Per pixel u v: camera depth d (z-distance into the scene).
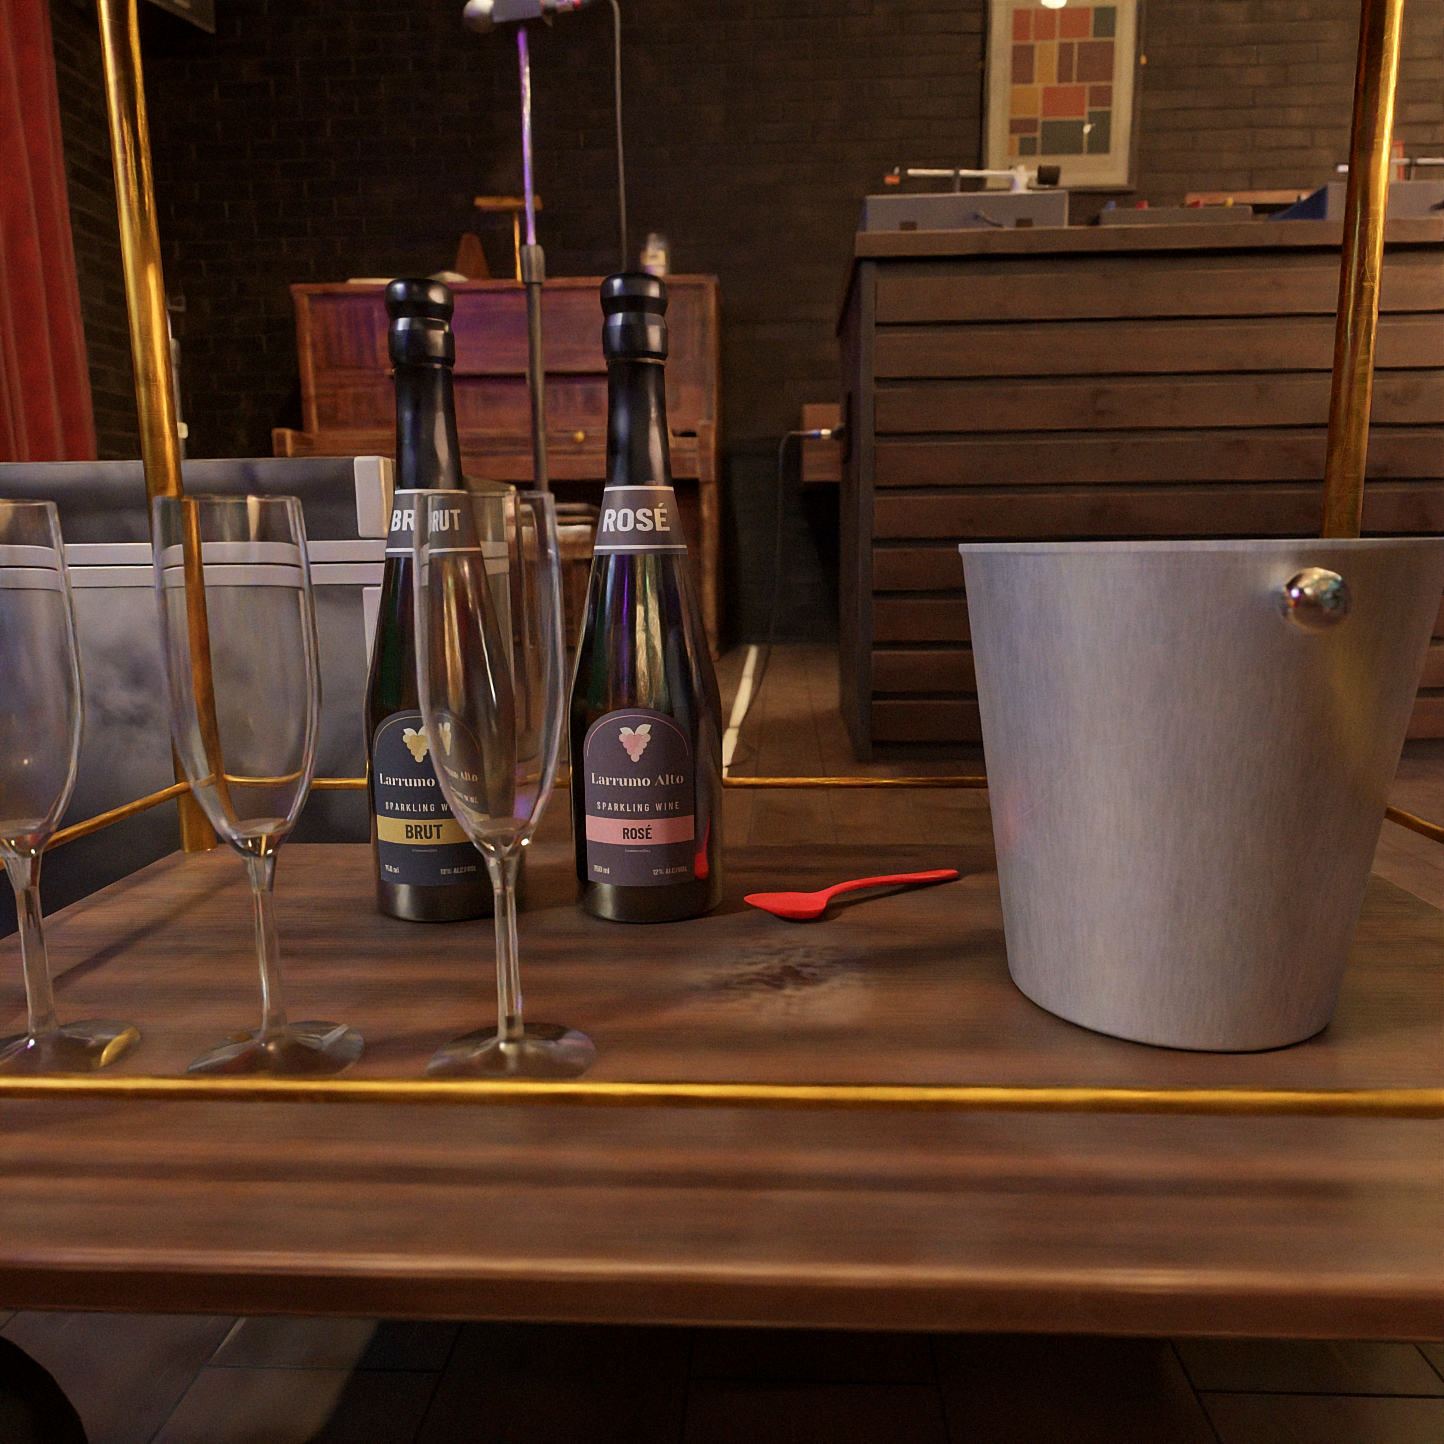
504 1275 0.304
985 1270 0.300
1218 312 1.783
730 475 4.184
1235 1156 0.353
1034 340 1.804
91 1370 0.518
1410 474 1.810
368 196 4.077
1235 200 3.829
